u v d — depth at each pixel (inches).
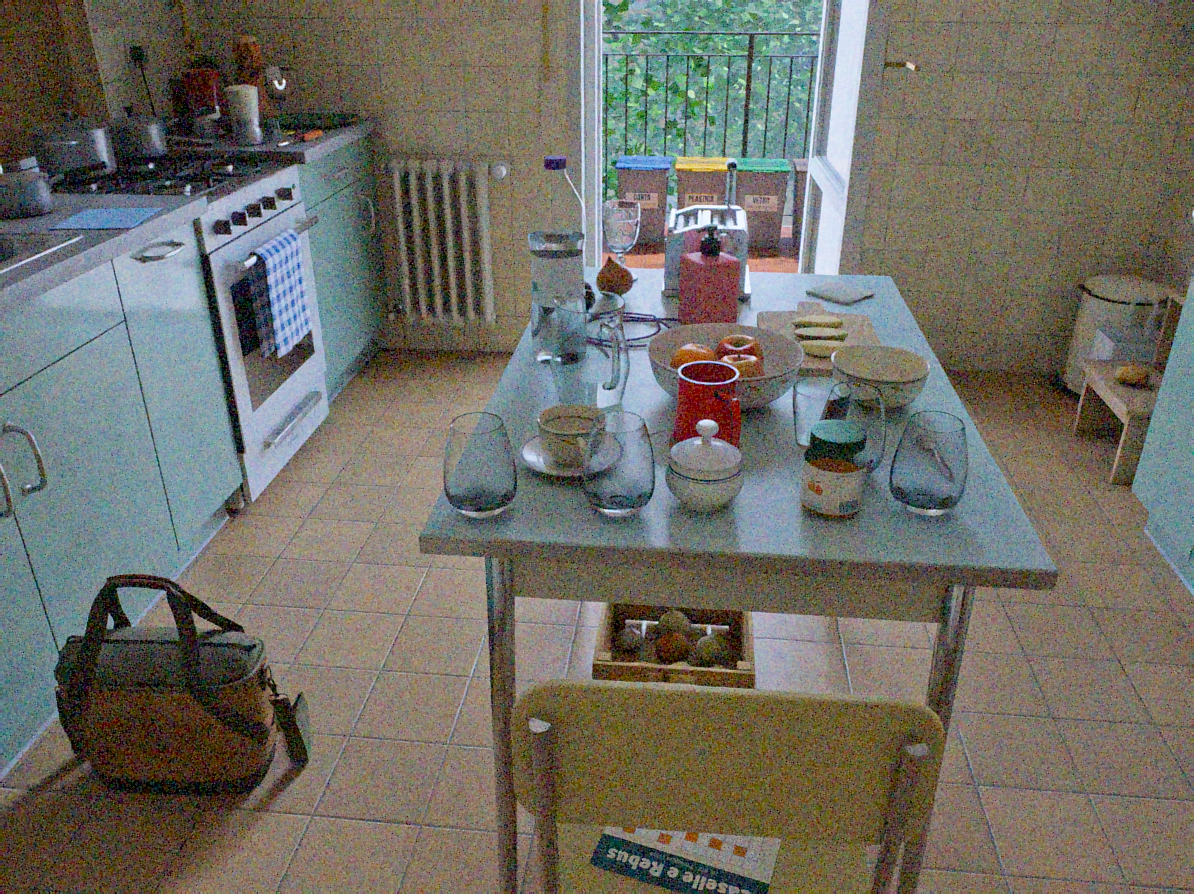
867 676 80.78
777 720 32.61
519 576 46.76
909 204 132.19
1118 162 126.88
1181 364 90.53
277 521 103.34
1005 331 138.73
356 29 129.55
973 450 50.34
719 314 65.74
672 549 41.91
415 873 63.19
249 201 98.52
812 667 81.83
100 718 65.69
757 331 58.63
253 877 62.87
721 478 43.28
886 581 44.68
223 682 64.68
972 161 128.79
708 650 80.01
